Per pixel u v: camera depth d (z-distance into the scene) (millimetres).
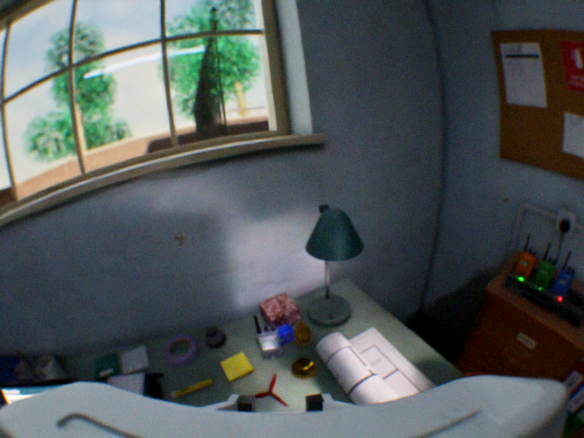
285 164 715
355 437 52
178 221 643
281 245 803
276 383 527
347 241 455
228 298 789
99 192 522
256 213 731
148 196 587
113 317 638
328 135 738
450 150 967
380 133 816
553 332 314
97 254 565
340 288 872
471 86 725
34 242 456
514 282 503
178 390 489
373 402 381
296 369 547
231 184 672
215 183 652
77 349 601
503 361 495
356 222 902
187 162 571
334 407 96
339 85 692
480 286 937
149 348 643
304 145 718
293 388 508
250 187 697
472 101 753
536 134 507
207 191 650
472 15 523
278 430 61
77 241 527
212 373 563
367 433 54
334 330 681
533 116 492
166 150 711
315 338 662
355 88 717
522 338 432
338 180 808
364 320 698
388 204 945
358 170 828
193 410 72
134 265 625
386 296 1164
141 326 690
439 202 1110
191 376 551
